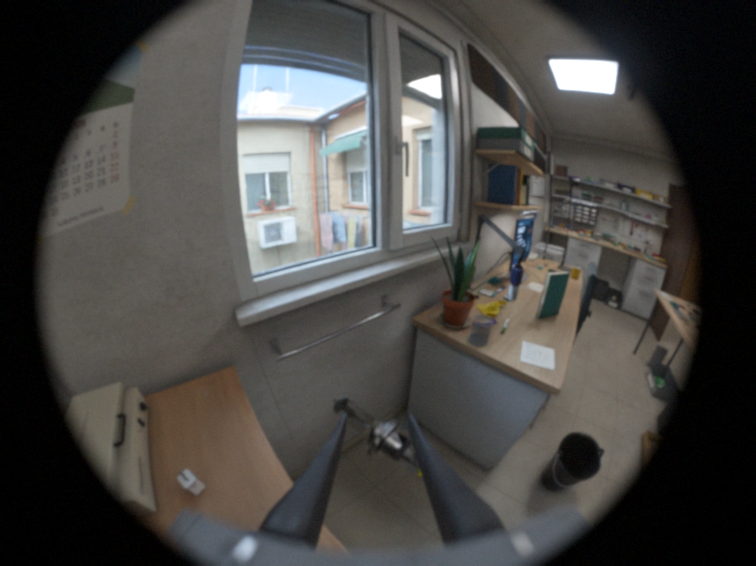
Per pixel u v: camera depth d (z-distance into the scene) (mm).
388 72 631
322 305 749
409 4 525
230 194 495
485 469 895
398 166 788
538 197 2394
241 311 548
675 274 1122
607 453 642
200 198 430
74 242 223
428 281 1111
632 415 765
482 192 1260
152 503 148
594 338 1731
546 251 1997
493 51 986
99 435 163
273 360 680
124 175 282
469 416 933
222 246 499
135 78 196
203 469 269
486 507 51
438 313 1085
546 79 1165
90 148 191
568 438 727
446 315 964
